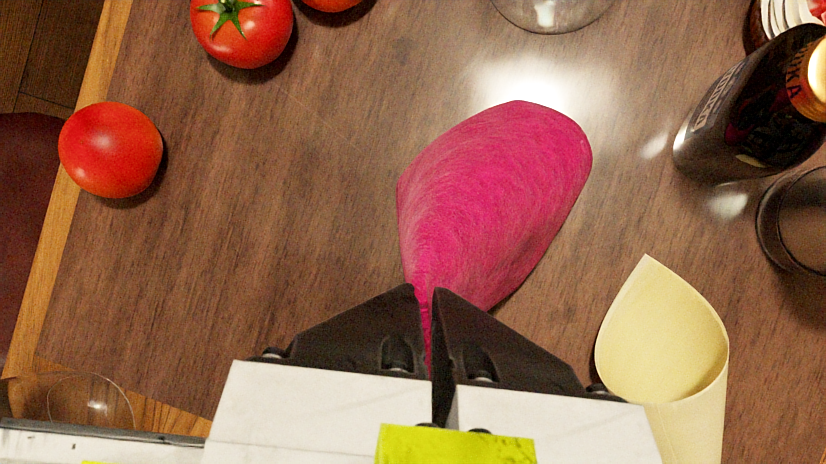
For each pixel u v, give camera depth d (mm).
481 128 327
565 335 374
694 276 364
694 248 364
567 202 331
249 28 350
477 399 135
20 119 777
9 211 764
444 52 380
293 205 394
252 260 399
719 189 361
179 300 406
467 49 378
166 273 407
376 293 389
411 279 194
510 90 375
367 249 389
